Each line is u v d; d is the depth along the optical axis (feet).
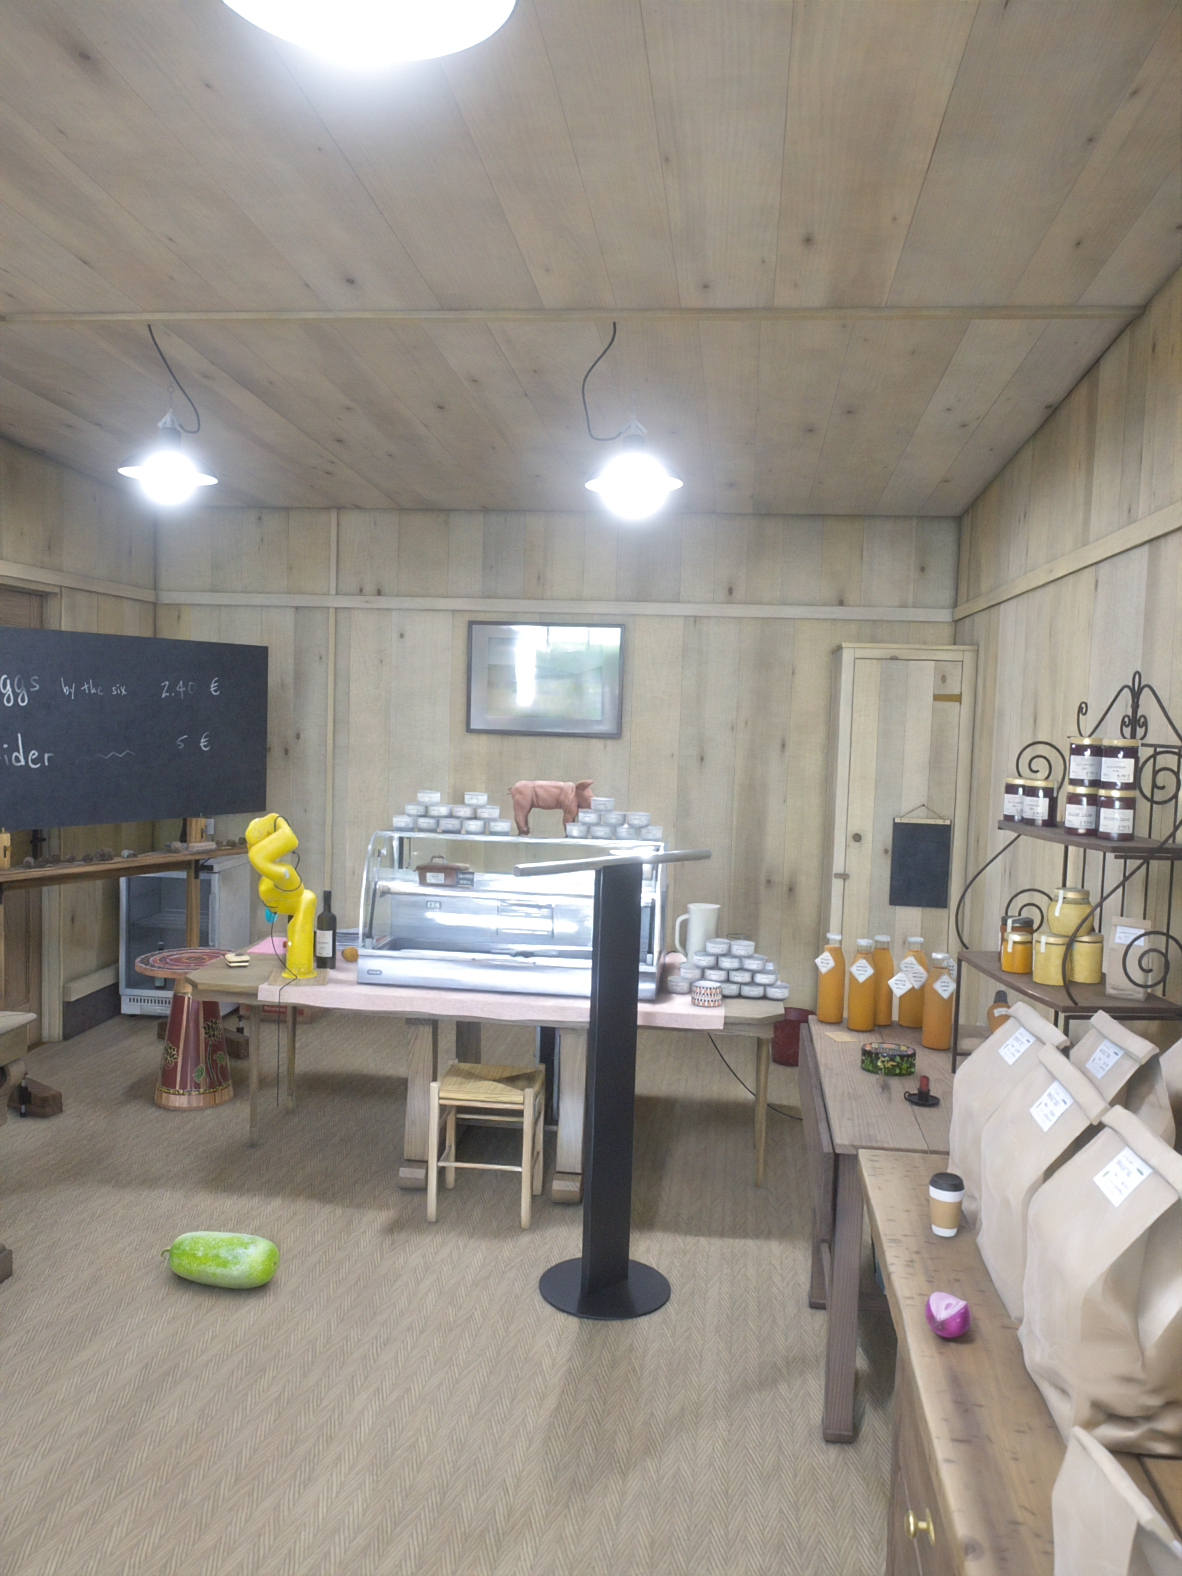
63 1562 8.203
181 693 19.432
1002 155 8.769
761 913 21.900
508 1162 15.575
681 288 11.445
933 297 11.426
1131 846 9.240
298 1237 13.228
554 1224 13.769
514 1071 14.389
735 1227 13.846
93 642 18.007
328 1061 19.623
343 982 14.814
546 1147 16.143
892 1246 7.595
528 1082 14.002
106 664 18.220
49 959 20.115
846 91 8.022
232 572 22.711
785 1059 20.156
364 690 22.544
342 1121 16.878
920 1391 5.991
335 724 22.654
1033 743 11.255
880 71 7.779
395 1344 11.104
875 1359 11.115
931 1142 9.560
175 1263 12.029
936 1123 10.009
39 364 14.501
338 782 22.717
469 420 16.206
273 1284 12.157
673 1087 18.862
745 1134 16.882
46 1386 10.258
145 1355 10.785
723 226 10.098
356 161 9.227
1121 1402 5.485
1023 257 10.473
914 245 10.318
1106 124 8.303
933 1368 6.193
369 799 22.664
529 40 7.591
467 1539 8.556
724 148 8.824
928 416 15.221
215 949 18.180
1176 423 10.460
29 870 16.893
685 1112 17.717
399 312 12.303
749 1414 10.184
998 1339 6.503
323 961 15.435
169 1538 8.468
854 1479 9.366
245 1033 21.080
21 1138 15.855
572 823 15.264
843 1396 9.806
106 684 18.242
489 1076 14.195
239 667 20.419
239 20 7.496
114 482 20.891
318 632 22.582
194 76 8.141
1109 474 12.367
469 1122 15.613
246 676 20.562
